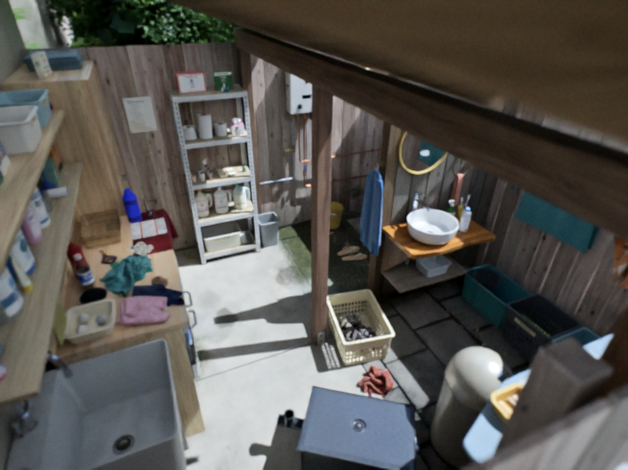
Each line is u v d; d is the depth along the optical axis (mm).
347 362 2835
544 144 919
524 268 3200
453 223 2855
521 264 3219
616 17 273
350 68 1705
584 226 2521
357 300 3212
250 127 3662
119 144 3377
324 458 2056
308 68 2070
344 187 4558
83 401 1895
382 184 2714
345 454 1994
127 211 2732
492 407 1623
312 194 2401
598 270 2647
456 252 3523
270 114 3777
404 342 3061
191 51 3249
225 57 3373
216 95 3162
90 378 1855
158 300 2055
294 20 191
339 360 2906
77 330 1841
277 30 1005
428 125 1281
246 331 3144
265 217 4189
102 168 2669
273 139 3915
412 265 3279
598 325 2727
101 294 2029
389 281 3117
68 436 1696
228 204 3967
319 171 2257
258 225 3925
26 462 1427
